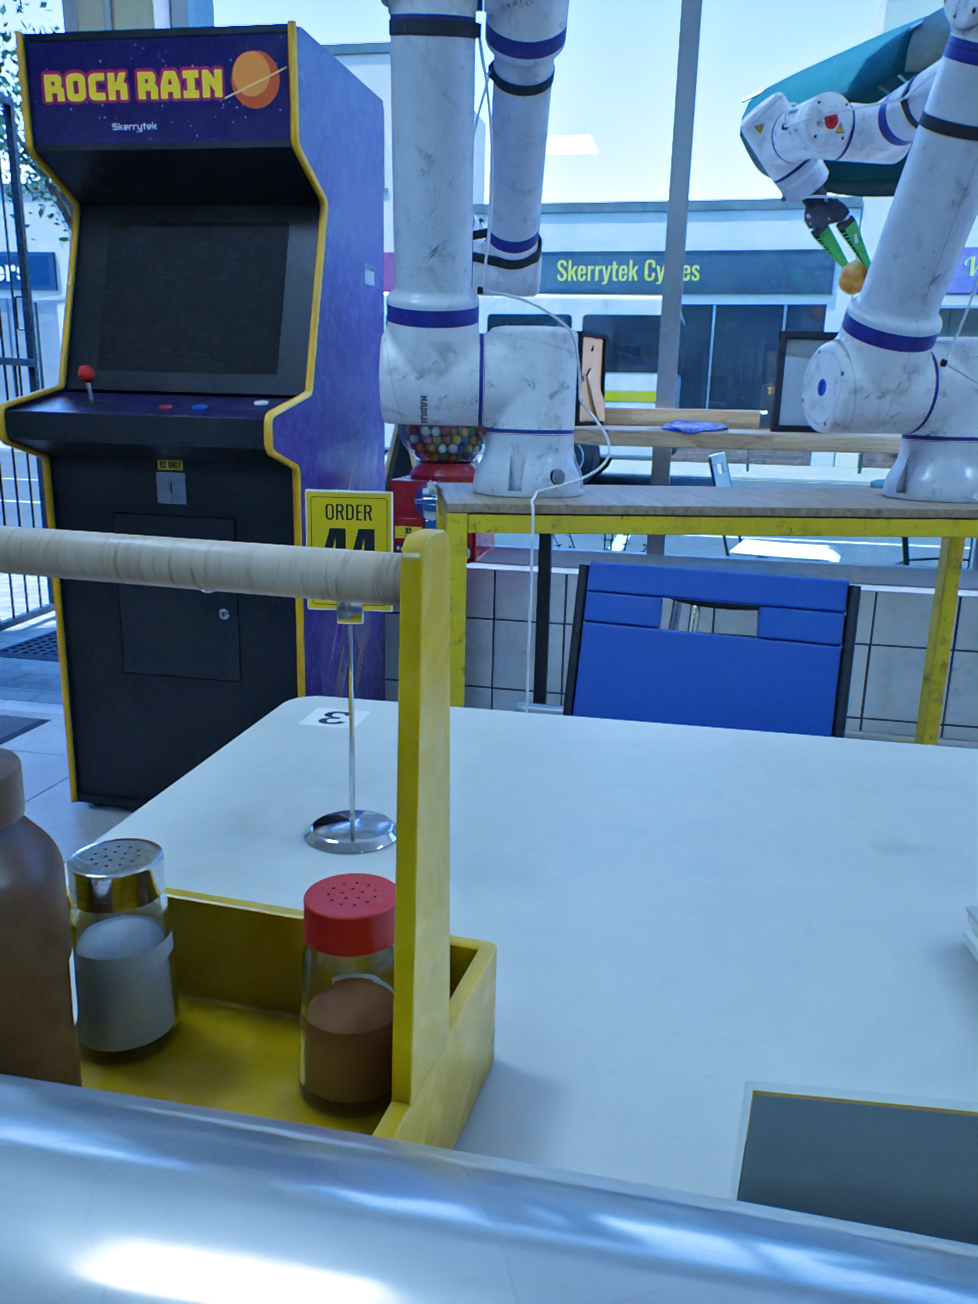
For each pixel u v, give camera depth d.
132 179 2.279
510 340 1.734
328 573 0.306
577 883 0.597
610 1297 0.058
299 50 2.071
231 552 0.316
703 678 1.288
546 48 1.588
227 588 0.320
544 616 2.655
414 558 0.292
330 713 0.901
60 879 0.336
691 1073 0.432
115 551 0.326
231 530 2.295
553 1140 0.391
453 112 1.569
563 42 1.610
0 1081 0.080
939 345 1.817
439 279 1.673
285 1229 0.062
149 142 2.172
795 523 1.723
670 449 2.774
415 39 1.521
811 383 1.867
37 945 0.324
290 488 2.246
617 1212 0.065
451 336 1.709
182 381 2.331
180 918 0.460
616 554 2.871
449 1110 0.373
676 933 0.544
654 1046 0.449
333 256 2.324
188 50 2.111
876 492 2.028
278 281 2.294
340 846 0.630
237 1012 0.457
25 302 4.323
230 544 0.319
